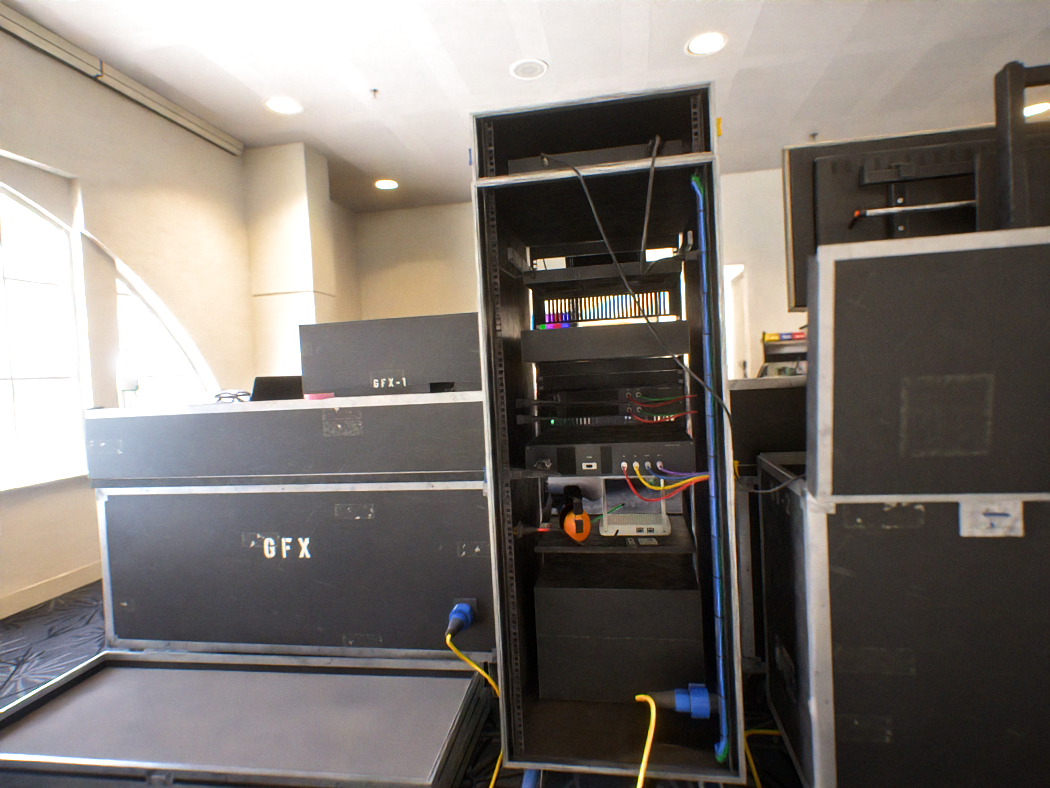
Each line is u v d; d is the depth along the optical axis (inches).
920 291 37.42
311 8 117.66
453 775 56.33
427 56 137.54
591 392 68.99
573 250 76.50
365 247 264.80
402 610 74.31
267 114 162.76
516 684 53.84
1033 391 37.34
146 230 147.01
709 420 49.28
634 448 58.66
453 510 72.62
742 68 150.99
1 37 114.18
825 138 202.67
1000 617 41.59
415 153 196.78
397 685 70.66
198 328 163.38
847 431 39.68
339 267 247.03
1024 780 41.69
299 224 183.82
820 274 38.17
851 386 39.13
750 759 59.19
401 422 73.13
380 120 170.27
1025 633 41.34
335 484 75.26
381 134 180.05
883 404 38.99
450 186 233.06
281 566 77.13
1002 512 41.25
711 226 50.99
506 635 55.20
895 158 49.94
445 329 85.69
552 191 54.26
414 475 72.99
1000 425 38.01
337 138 181.31
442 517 72.91
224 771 53.55
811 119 185.79
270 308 186.64
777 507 52.94
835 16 129.99
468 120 173.36
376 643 75.11
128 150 142.72
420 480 72.88
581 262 84.62
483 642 72.54
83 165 130.46
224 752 59.34
